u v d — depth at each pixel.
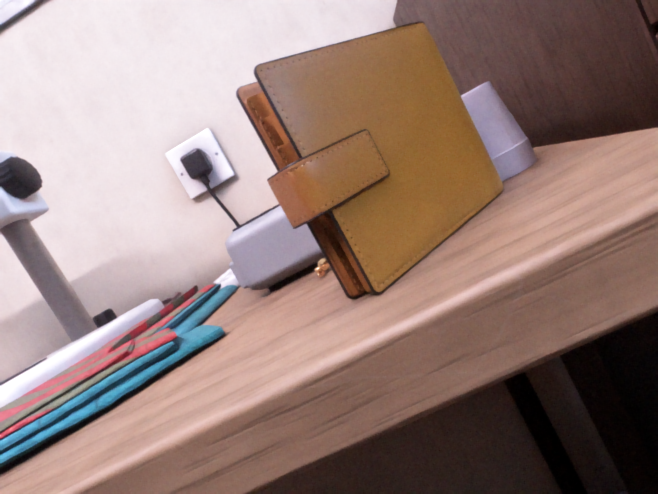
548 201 0.166
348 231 0.162
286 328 0.191
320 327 0.165
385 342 0.128
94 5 0.693
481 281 0.126
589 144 0.226
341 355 0.130
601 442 0.758
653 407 0.165
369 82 0.184
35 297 0.783
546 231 0.136
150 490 0.141
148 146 0.725
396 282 0.169
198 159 0.688
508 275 0.123
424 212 0.187
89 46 0.704
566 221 0.135
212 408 0.142
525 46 0.331
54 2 0.697
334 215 0.160
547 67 0.316
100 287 0.771
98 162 0.735
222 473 0.138
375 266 0.166
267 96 0.155
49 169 0.742
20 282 0.780
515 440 0.767
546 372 0.743
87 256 0.764
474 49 0.425
